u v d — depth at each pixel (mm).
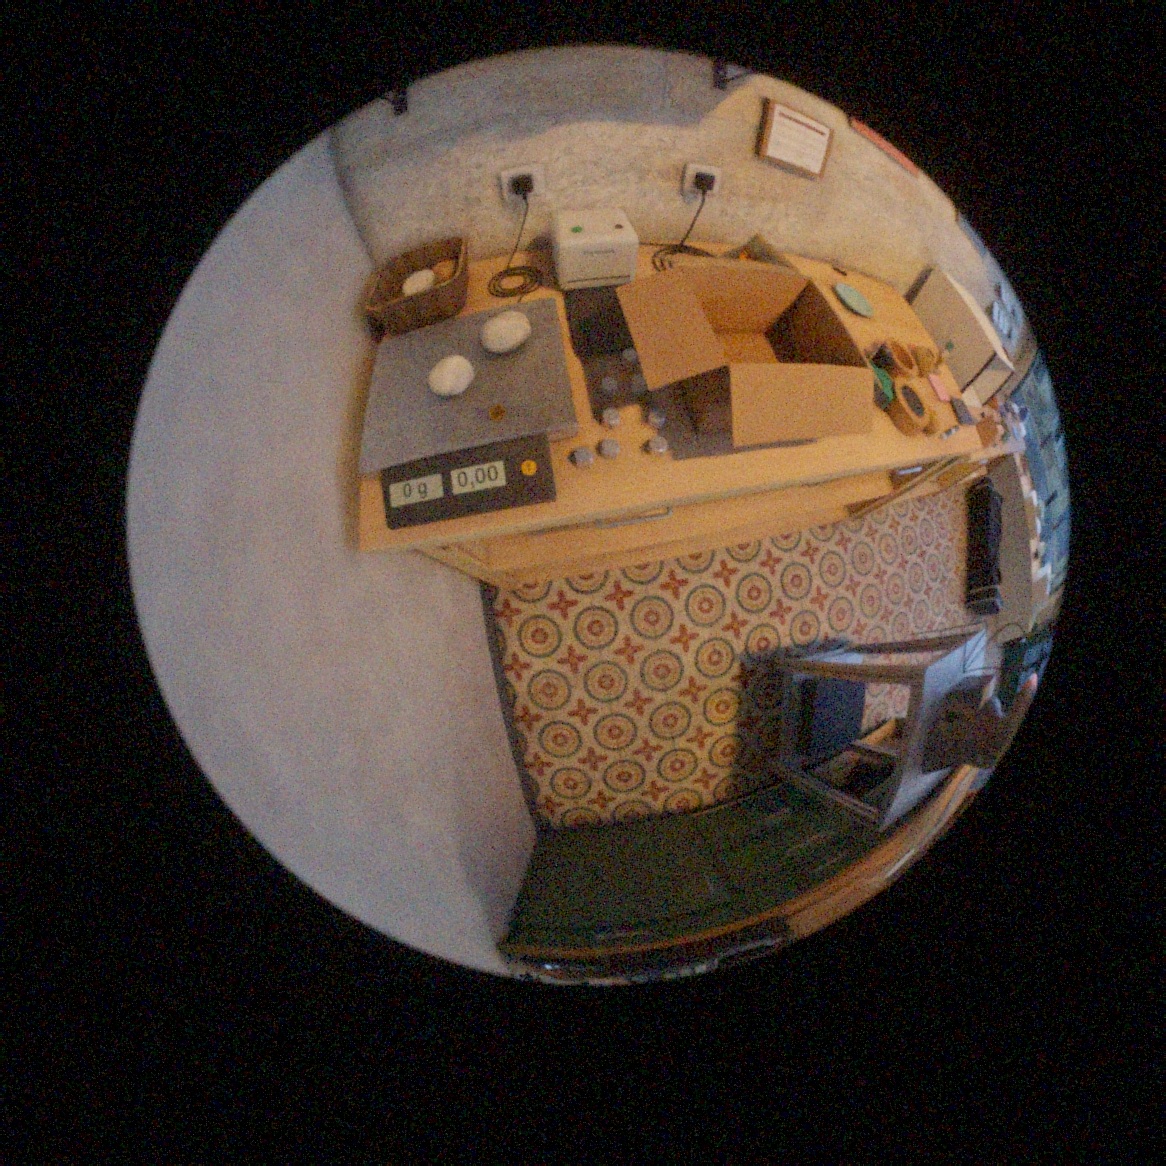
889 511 1434
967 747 230
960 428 556
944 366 619
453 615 911
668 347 401
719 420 486
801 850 509
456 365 454
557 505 492
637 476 503
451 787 567
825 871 333
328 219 308
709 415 469
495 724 994
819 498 973
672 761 1161
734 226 622
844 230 552
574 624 1315
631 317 431
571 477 503
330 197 272
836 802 591
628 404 535
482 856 513
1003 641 1028
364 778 325
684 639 1298
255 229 114
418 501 466
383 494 465
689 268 425
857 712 957
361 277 509
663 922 359
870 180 304
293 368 346
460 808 555
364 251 492
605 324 566
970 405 706
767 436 403
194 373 128
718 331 566
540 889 570
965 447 540
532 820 973
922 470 814
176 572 116
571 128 343
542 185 479
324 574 409
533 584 1354
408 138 249
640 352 415
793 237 628
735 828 802
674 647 1290
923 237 401
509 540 939
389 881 193
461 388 467
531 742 1185
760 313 521
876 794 613
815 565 1368
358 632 464
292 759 204
